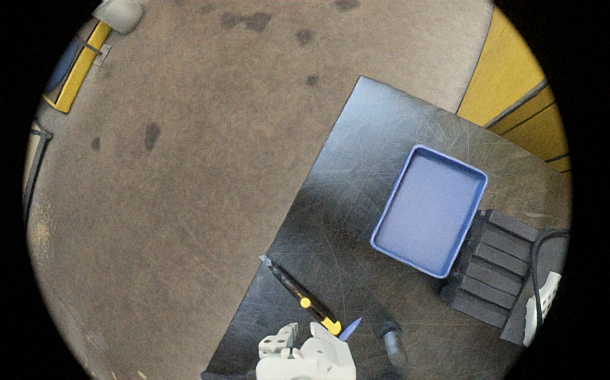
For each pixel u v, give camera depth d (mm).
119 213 1465
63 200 1617
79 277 1521
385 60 1172
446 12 1118
